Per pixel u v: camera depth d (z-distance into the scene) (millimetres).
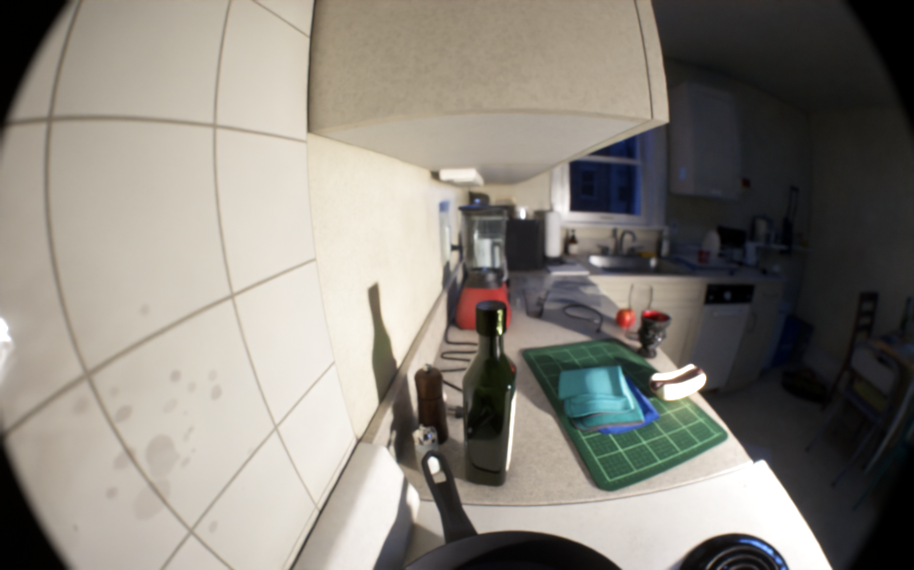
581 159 1907
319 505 226
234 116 142
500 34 193
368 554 212
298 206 228
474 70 206
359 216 364
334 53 210
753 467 279
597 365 658
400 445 447
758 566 126
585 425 465
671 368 606
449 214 1105
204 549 90
